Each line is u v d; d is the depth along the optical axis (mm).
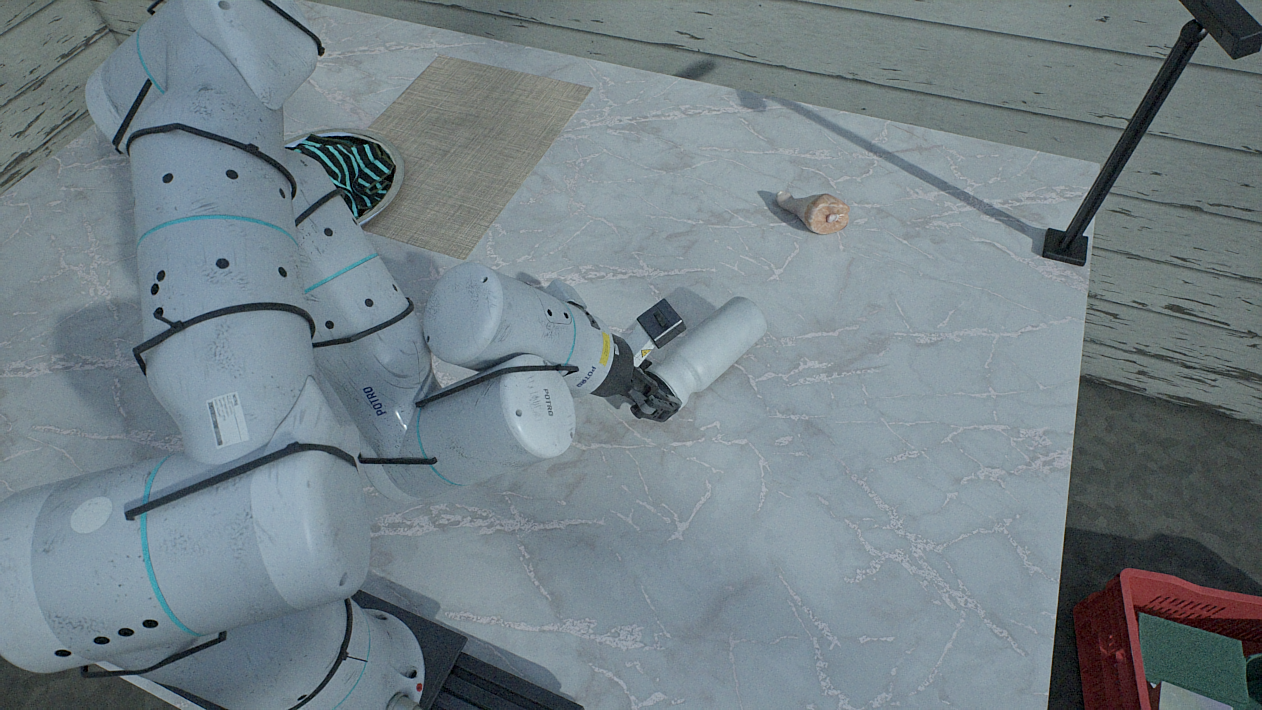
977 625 838
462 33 1601
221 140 520
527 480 967
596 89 1463
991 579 868
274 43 579
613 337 853
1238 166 1350
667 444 990
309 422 483
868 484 945
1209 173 1379
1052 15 1272
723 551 901
